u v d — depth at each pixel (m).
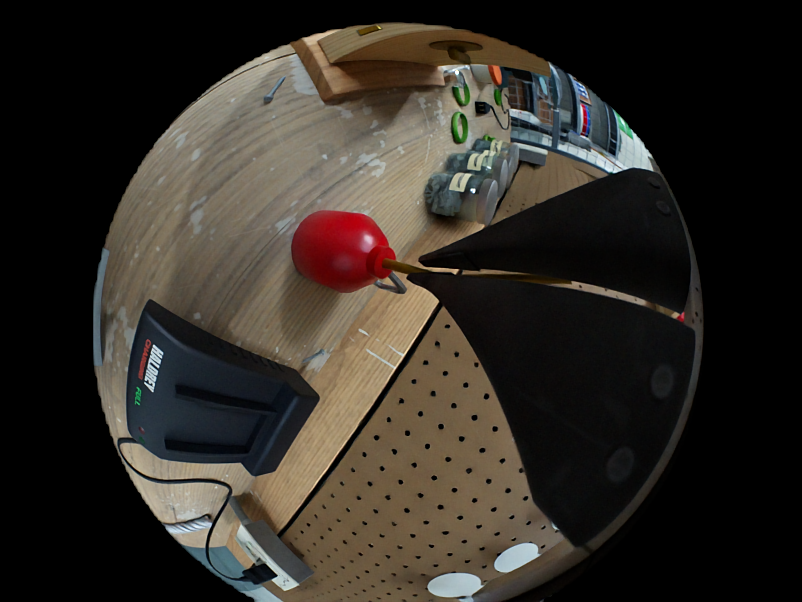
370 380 0.216
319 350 0.223
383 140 0.142
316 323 0.201
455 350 0.202
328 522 0.143
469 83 0.144
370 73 0.060
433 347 0.210
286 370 0.167
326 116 0.085
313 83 0.051
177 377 0.059
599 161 0.397
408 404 0.190
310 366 0.220
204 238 0.073
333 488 0.164
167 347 0.053
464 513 0.125
